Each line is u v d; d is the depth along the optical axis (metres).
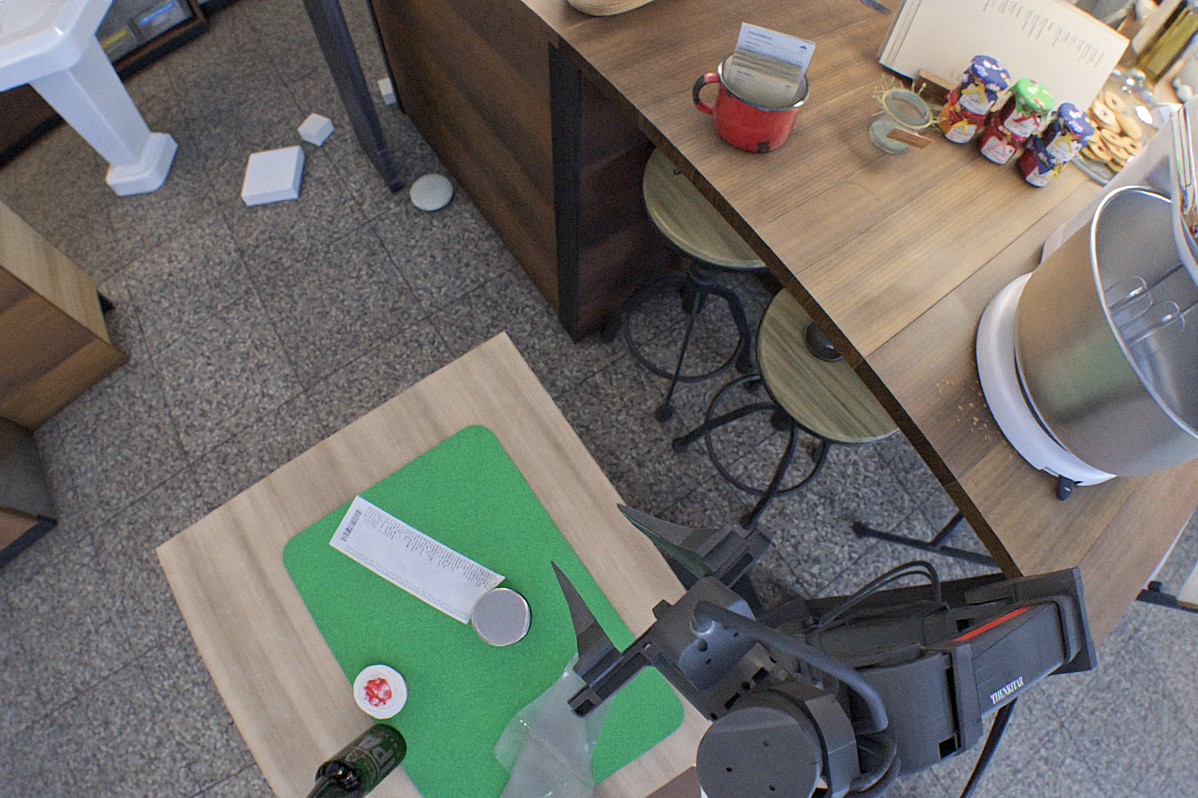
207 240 1.849
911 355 0.650
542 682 0.750
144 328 1.743
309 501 0.827
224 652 0.753
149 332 1.738
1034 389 0.538
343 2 2.250
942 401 0.632
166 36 2.093
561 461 0.849
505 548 0.807
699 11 0.835
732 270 1.020
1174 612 1.445
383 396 1.672
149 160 1.867
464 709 0.737
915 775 1.337
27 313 1.302
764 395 1.681
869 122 0.765
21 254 1.277
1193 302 0.458
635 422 1.653
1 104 1.776
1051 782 1.302
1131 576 0.561
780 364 0.996
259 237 1.848
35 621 1.427
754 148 0.728
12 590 1.453
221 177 1.937
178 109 2.064
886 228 0.706
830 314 0.665
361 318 1.751
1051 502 0.593
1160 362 0.576
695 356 1.717
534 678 0.752
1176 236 0.412
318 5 1.247
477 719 0.733
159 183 1.925
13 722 1.318
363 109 1.544
